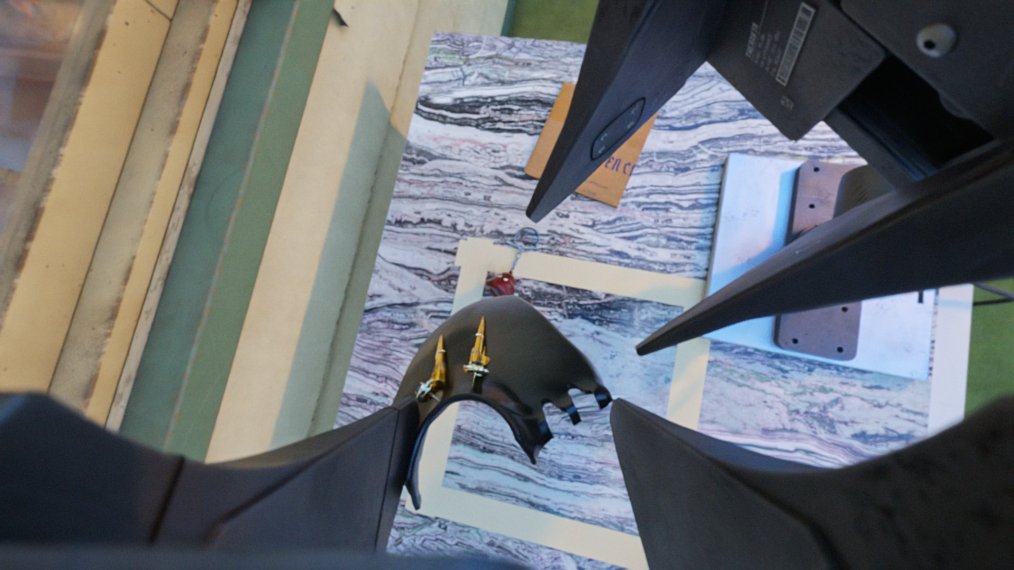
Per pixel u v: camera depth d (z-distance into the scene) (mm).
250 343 492
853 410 405
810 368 416
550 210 150
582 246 469
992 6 63
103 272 356
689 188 461
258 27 412
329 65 538
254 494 59
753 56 117
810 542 51
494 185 496
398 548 449
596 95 106
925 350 393
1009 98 70
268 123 402
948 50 72
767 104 128
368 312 496
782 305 93
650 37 97
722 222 439
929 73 79
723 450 80
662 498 97
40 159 327
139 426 364
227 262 385
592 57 102
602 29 98
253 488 58
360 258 691
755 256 428
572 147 118
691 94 477
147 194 362
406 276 496
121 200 365
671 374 435
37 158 328
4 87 1605
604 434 436
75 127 331
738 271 429
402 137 751
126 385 369
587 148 125
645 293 451
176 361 369
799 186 423
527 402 136
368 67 611
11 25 1658
